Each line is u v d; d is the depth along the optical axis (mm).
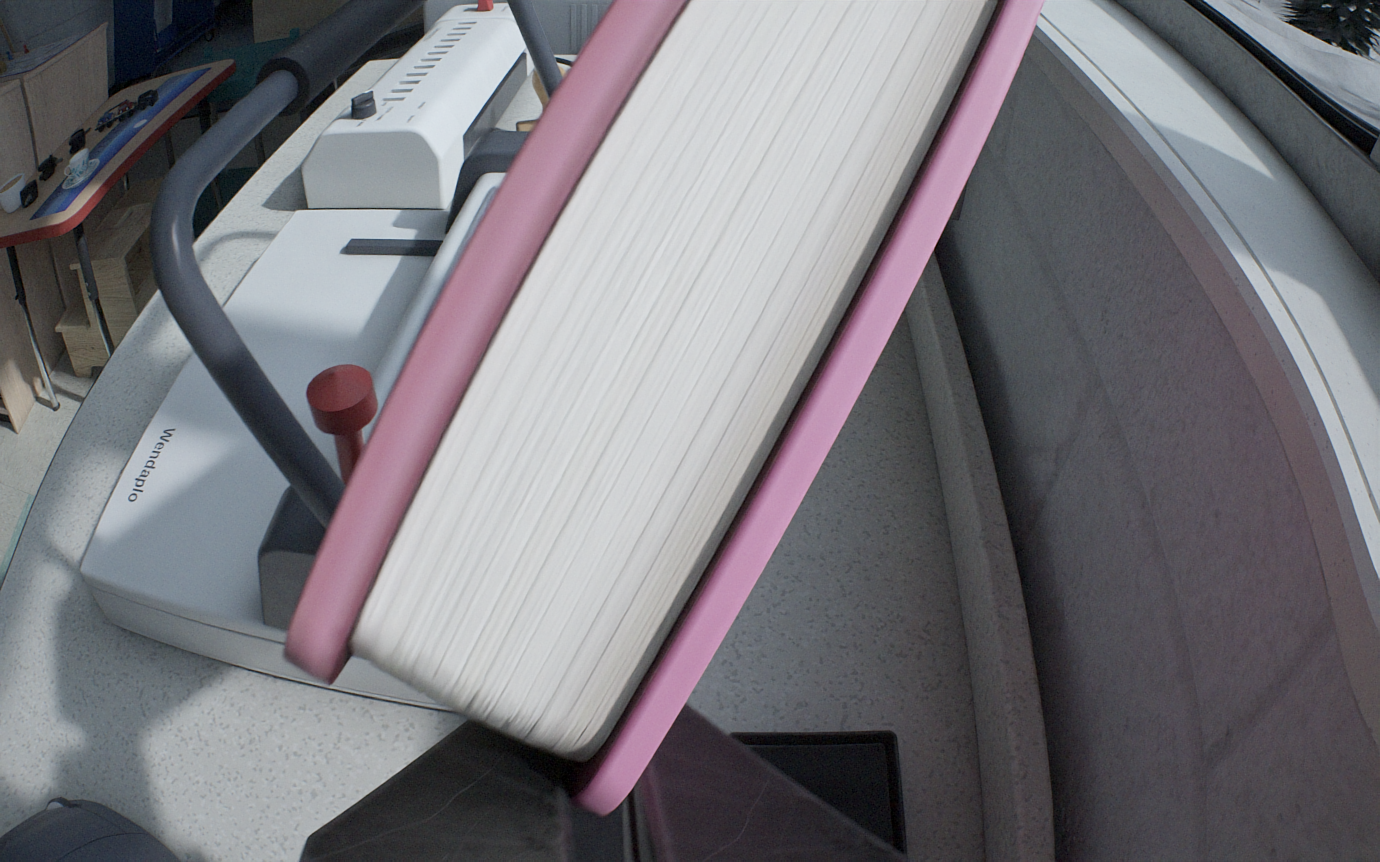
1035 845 272
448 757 88
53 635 342
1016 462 448
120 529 350
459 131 667
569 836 77
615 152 79
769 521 82
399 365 375
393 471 78
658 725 83
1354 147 240
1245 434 221
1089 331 360
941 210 80
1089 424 355
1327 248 239
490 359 80
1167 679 251
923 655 387
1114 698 292
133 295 1615
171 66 3779
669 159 80
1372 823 115
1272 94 310
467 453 81
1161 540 277
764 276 82
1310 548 170
